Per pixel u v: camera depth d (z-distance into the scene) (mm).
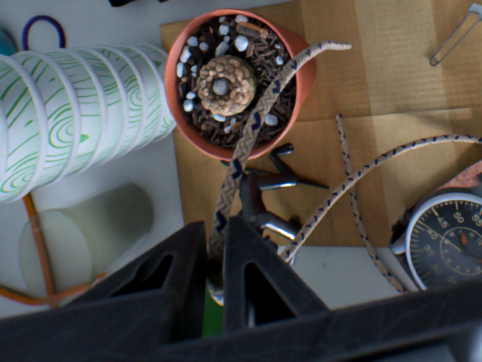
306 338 57
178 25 280
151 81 254
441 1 227
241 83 183
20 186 183
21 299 317
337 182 244
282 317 89
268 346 56
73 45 314
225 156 192
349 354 56
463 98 223
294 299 86
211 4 276
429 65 228
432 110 227
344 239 242
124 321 58
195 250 89
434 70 227
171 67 203
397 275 236
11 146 172
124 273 80
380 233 235
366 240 233
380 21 237
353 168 241
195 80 202
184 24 278
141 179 292
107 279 78
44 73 198
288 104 188
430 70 228
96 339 56
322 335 58
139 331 57
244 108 188
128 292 77
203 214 272
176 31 280
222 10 192
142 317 59
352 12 242
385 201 235
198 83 189
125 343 55
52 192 318
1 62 190
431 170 227
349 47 211
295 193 252
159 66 268
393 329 59
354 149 241
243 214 210
